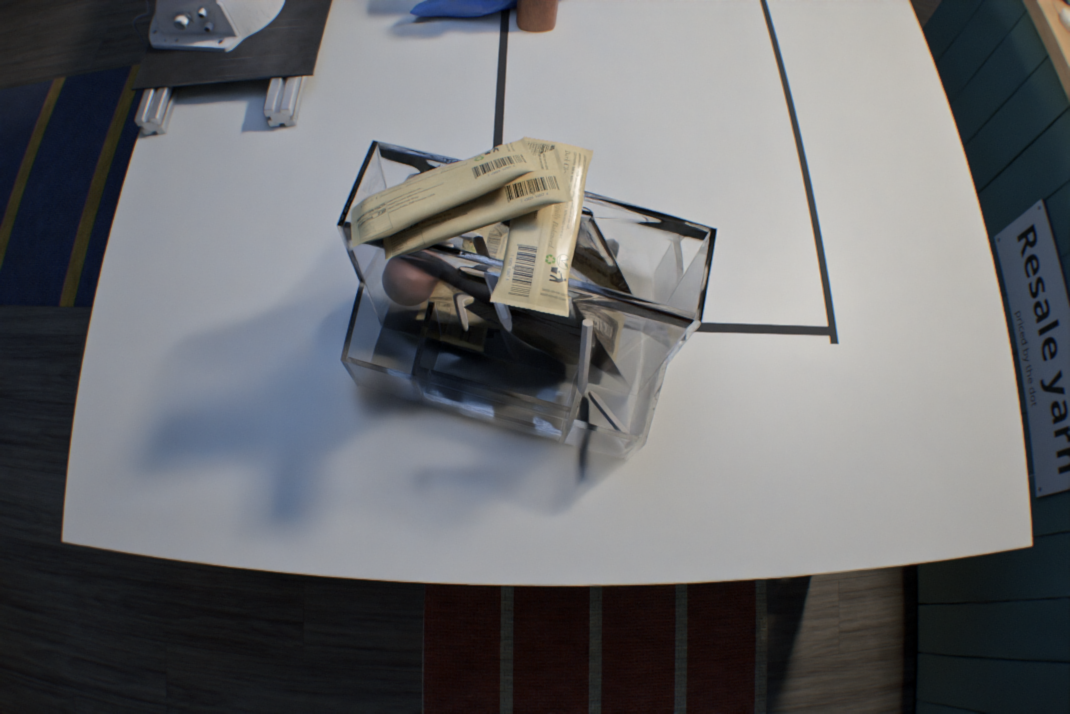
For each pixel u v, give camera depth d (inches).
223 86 35.86
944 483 31.81
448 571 29.12
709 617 57.27
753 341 33.32
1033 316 42.31
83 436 29.34
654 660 55.87
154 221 33.03
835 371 33.18
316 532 29.15
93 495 28.55
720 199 35.60
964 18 48.16
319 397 30.97
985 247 36.45
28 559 53.34
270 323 31.84
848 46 40.30
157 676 51.76
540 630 56.09
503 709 53.77
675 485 30.95
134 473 29.10
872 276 35.02
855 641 57.32
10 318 60.44
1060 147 38.53
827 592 58.64
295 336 31.74
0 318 60.32
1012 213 45.06
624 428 29.37
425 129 35.62
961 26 48.83
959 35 49.43
